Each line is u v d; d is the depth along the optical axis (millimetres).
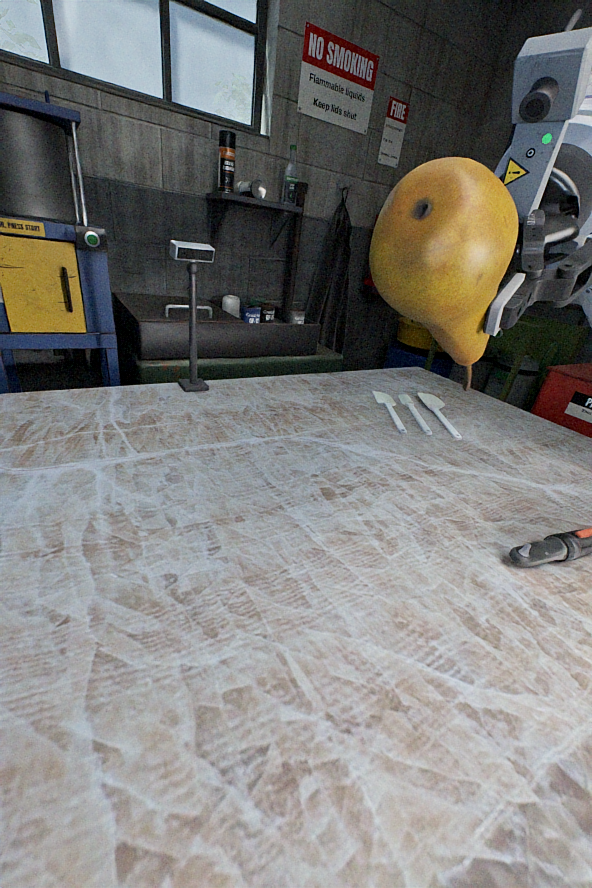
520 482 712
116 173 1464
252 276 1912
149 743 286
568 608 454
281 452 701
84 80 1384
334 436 788
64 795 256
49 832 240
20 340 1214
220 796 265
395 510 585
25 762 268
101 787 261
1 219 1064
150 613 380
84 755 275
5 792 254
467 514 599
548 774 301
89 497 524
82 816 248
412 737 312
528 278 234
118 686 318
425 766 295
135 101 1398
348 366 2511
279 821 257
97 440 658
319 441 759
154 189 1550
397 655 373
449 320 209
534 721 335
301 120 1696
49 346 1260
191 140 1532
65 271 1159
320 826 258
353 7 1599
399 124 1921
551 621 434
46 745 278
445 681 356
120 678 324
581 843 267
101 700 308
